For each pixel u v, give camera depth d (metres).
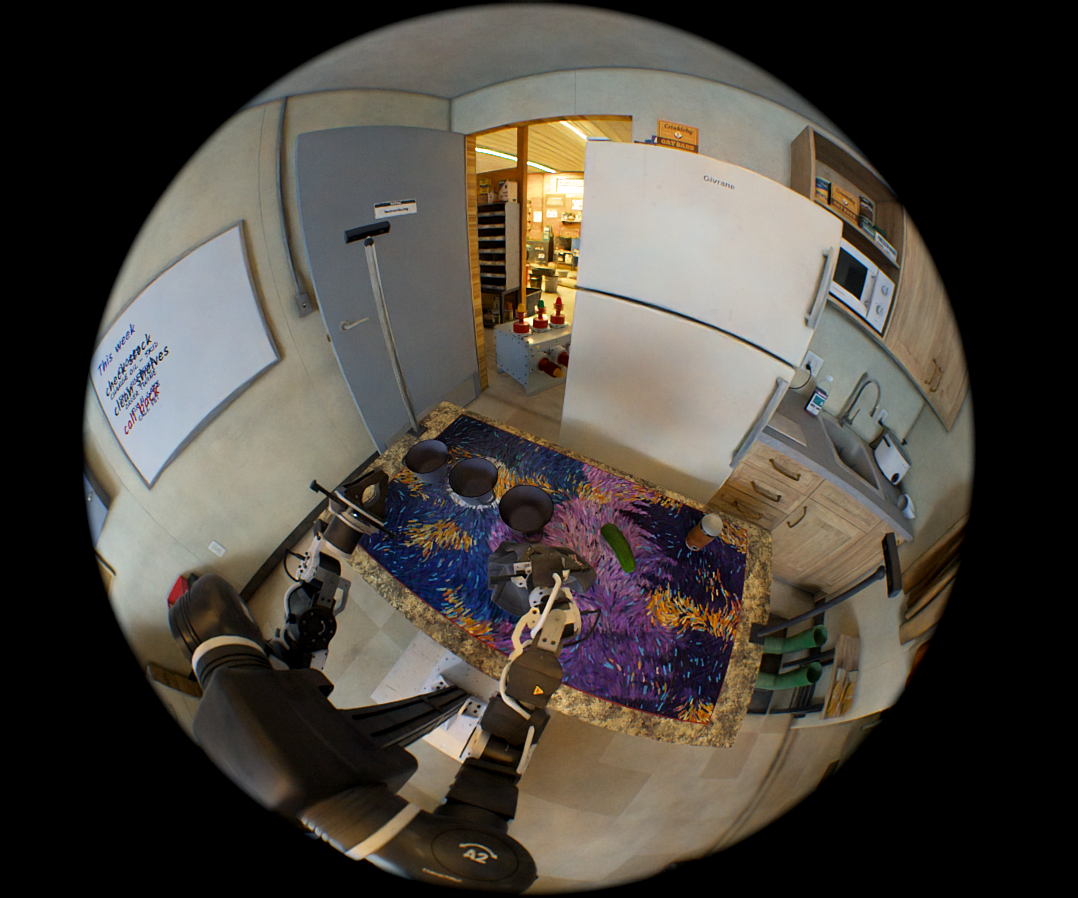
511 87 0.519
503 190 2.137
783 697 0.570
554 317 2.188
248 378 0.763
